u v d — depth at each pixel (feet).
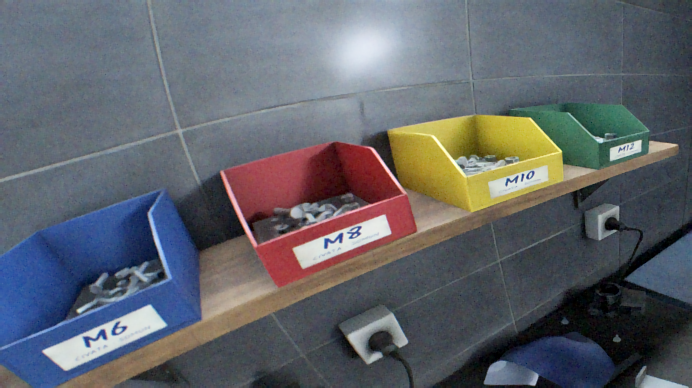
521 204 1.520
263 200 1.132
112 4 0.472
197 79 0.808
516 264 2.581
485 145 1.890
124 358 0.465
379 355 1.696
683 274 3.580
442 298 2.134
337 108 1.307
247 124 1.027
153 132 0.743
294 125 1.185
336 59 1.213
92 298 0.555
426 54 1.531
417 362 2.096
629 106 2.998
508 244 2.455
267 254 0.770
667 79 3.317
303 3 0.993
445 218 1.277
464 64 1.717
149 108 0.704
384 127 1.519
